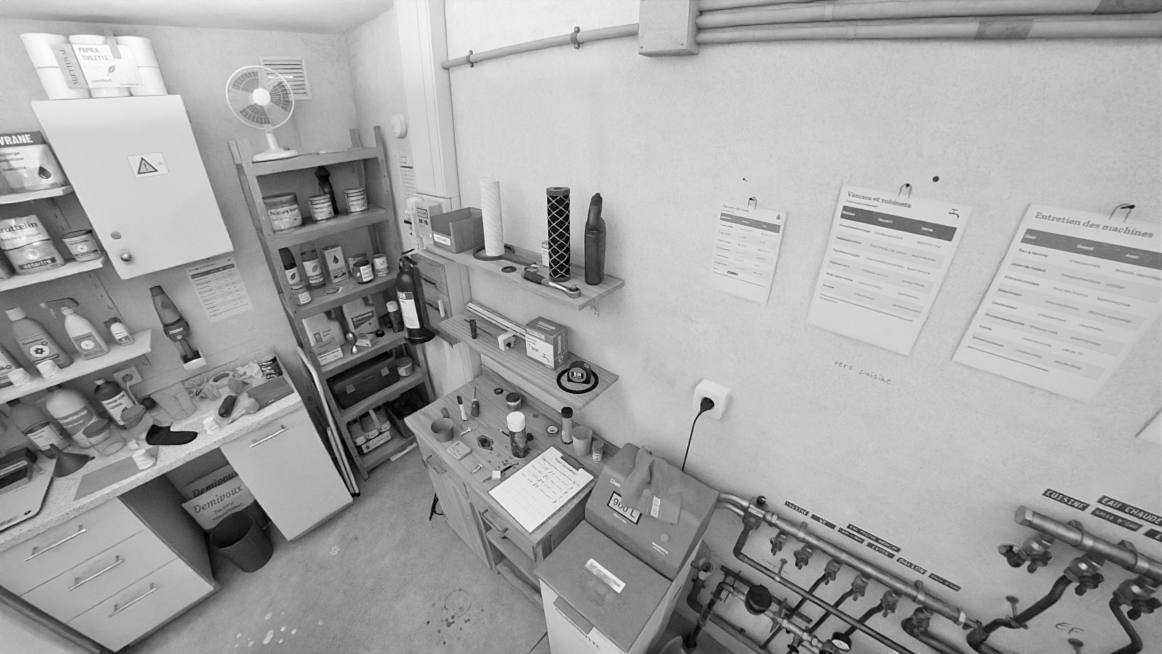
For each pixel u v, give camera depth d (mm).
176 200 1213
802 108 627
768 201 734
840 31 524
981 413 588
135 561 1150
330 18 1355
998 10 398
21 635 882
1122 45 348
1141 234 387
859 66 545
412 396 2552
